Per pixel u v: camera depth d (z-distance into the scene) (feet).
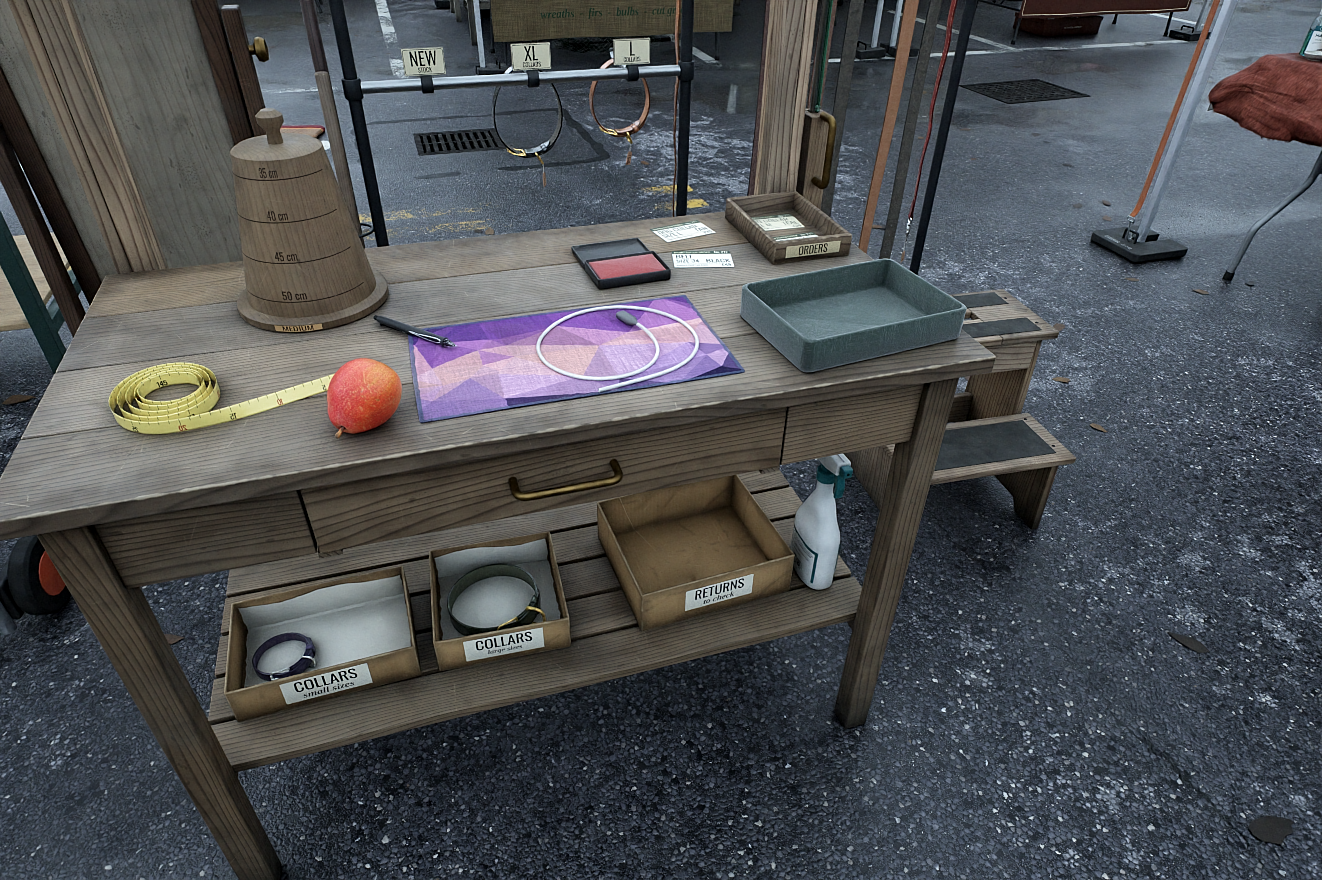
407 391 3.087
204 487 2.621
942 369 3.316
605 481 3.079
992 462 5.830
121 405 2.960
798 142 4.555
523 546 4.664
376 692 4.030
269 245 3.304
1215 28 9.297
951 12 6.316
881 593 4.199
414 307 3.639
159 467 2.696
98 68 4.649
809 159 4.670
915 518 3.932
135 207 3.775
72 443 2.794
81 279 5.346
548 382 3.140
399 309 3.621
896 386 3.292
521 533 4.968
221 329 3.451
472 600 4.504
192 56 4.747
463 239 4.263
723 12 19.046
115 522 2.714
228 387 3.091
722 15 19.077
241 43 4.742
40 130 4.760
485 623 4.374
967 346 3.430
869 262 3.749
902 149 6.633
